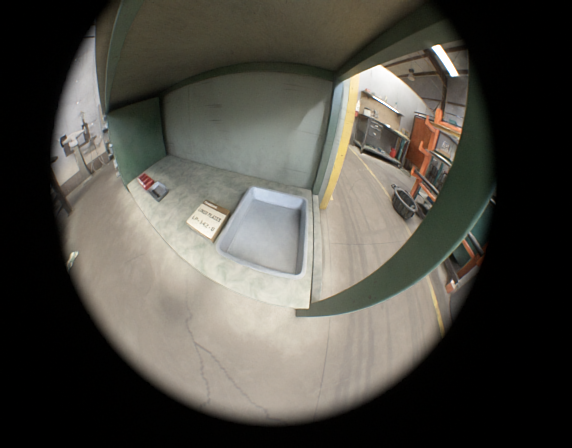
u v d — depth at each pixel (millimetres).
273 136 737
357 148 2780
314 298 267
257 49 340
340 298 137
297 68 478
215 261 347
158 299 175
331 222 778
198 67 445
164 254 390
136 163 573
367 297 78
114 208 352
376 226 705
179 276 339
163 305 168
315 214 612
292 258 400
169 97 749
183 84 615
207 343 126
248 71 541
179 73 429
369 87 2087
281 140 736
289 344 182
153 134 736
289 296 277
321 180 698
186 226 433
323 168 663
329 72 444
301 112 634
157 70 249
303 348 158
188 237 392
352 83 472
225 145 844
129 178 495
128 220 391
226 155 880
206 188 676
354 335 142
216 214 494
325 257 558
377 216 798
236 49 326
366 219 782
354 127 2751
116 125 275
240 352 133
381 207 896
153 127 715
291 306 246
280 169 825
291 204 621
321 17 114
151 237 423
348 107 543
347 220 789
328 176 762
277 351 154
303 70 476
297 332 230
